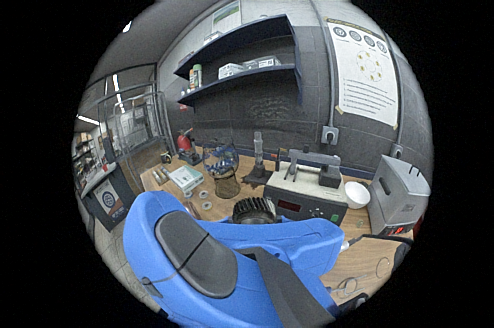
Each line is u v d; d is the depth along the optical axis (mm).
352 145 444
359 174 448
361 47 160
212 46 419
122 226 693
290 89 504
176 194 471
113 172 771
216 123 875
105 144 581
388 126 263
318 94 443
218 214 380
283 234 100
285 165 483
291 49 386
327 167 333
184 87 901
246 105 675
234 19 370
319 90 431
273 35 353
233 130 816
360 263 107
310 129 544
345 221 272
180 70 624
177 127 1288
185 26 499
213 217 366
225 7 296
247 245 69
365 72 235
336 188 307
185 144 1106
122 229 644
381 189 203
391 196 135
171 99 1126
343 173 506
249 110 681
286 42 373
